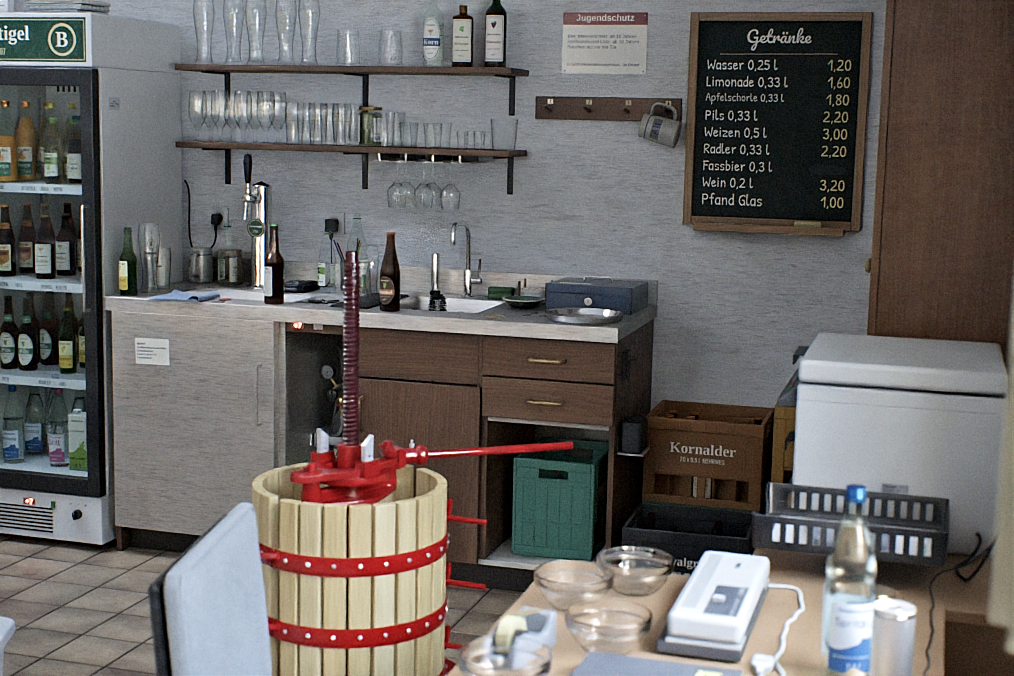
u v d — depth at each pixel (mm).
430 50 5094
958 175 3277
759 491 4780
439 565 3063
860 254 4917
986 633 2537
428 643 3044
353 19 5326
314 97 5411
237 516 2389
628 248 5144
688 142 5010
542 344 4633
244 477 4976
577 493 4785
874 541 2661
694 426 4814
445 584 3286
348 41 5343
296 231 5503
